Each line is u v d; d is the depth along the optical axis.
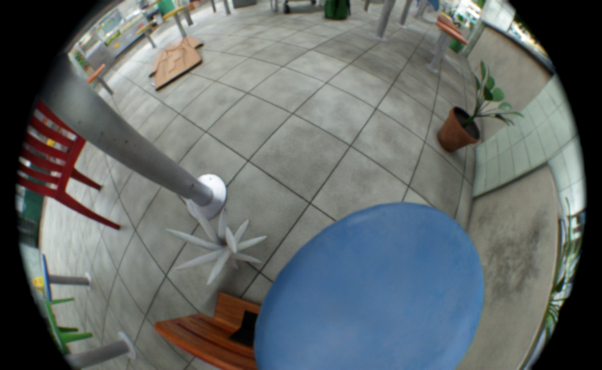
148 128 0.743
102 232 0.564
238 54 0.910
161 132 0.725
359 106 0.746
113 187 0.641
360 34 1.032
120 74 1.171
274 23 1.097
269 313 0.125
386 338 0.118
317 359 0.113
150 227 0.584
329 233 0.145
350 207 0.609
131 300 0.479
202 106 0.761
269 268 0.552
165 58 0.960
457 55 1.206
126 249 0.549
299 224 0.594
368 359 0.112
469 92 0.900
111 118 0.159
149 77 0.921
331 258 0.139
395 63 0.898
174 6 1.683
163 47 1.180
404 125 0.721
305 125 0.708
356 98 0.762
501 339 0.119
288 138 0.689
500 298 0.220
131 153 0.234
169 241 0.570
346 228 0.145
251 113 0.732
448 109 0.786
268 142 0.684
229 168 0.653
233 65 0.866
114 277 0.501
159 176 0.338
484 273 0.350
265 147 0.678
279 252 0.568
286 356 0.114
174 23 1.684
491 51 0.538
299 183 0.634
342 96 0.763
